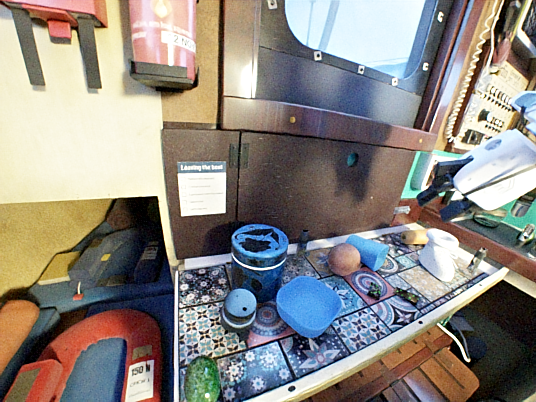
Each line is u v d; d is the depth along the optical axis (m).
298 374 0.253
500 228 0.716
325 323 0.322
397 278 0.454
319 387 0.234
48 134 0.267
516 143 0.219
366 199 0.578
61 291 0.661
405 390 0.462
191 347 0.270
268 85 0.393
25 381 0.351
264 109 0.358
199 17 0.277
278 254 0.324
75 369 0.461
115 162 0.321
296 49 0.380
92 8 0.199
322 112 0.401
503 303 0.579
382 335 0.316
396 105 0.534
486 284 0.432
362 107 0.497
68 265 0.752
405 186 0.642
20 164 0.267
